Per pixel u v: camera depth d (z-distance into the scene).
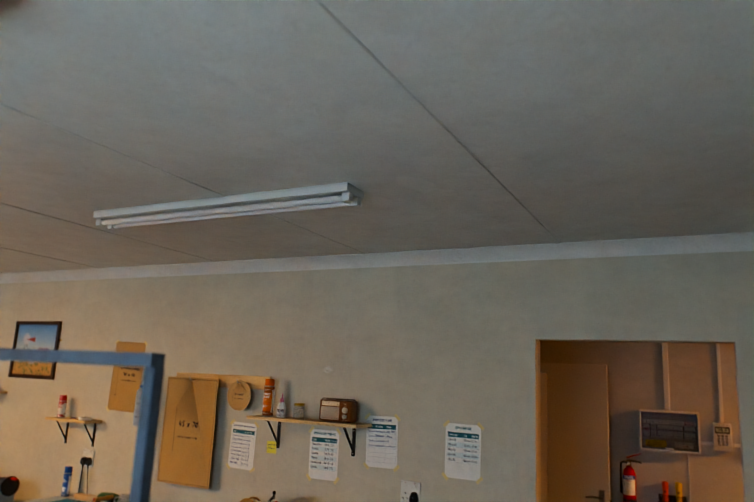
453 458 3.606
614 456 5.242
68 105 1.972
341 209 3.026
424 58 1.583
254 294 4.484
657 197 2.610
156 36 1.540
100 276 5.228
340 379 4.038
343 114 1.941
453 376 3.703
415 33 1.472
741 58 1.513
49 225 3.674
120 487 4.696
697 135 1.971
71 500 4.651
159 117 2.031
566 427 5.271
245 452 4.254
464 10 1.372
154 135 2.189
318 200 2.676
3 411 5.469
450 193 2.691
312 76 1.706
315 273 4.284
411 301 3.919
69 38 1.569
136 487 1.306
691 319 3.196
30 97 1.926
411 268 3.964
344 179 2.571
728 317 3.124
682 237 3.225
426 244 3.700
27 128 2.180
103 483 4.781
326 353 4.122
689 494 4.949
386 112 1.911
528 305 3.585
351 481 3.865
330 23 1.438
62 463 5.020
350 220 3.227
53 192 2.970
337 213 3.103
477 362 3.654
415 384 3.800
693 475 4.962
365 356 3.989
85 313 5.242
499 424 3.528
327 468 3.954
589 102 1.781
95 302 5.213
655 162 2.217
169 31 1.514
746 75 1.591
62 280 5.446
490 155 2.226
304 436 4.075
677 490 4.942
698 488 4.929
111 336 5.051
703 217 2.869
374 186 2.644
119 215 3.201
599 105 1.797
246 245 3.974
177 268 4.820
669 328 3.234
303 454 4.052
